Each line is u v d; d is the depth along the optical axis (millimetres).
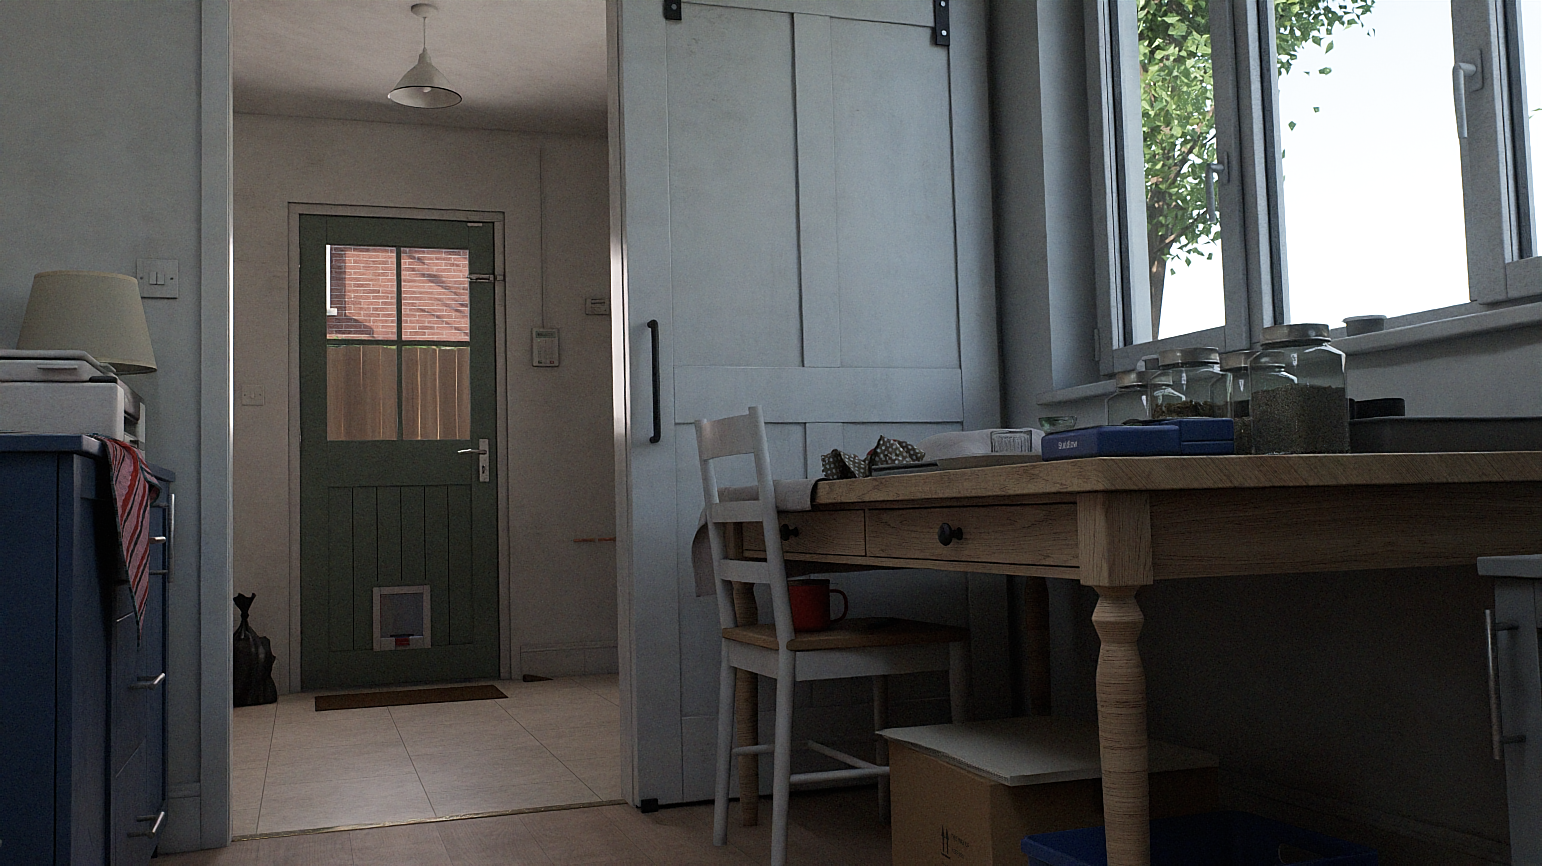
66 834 1709
